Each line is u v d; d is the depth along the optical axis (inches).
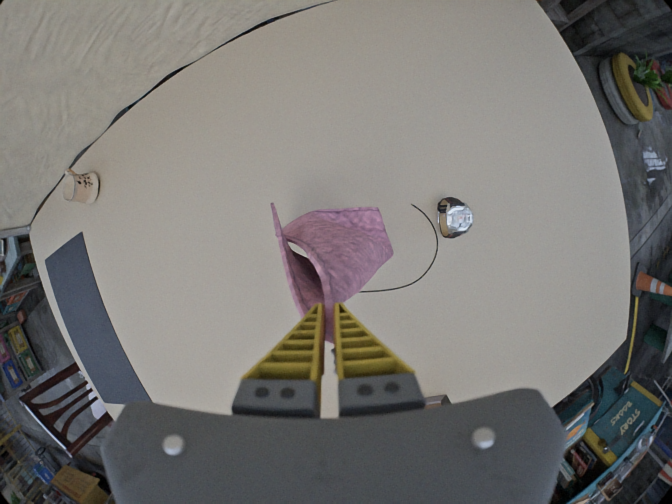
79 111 14.37
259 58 18.54
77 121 14.99
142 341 22.39
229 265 21.04
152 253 21.03
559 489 27.78
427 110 19.04
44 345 55.65
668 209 44.27
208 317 21.74
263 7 15.97
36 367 53.94
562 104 18.23
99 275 21.51
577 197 19.60
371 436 2.02
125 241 20.92
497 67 18.11
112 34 9.91
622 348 52.22
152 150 19.71
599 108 41.86
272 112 19.27
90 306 21.95
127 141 19.55
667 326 51.75
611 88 36.16
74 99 12.79
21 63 4.71
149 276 21.35
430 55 18.25
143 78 16.79
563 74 17.61
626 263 20.42
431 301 21.22
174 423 2.03
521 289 21.00
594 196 19.49
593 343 21.96
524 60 17.76
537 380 22.52
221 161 19.86
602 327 21.65
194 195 20.27
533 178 19.55
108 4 7.05
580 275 20.73
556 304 21.20
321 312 5.07
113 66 12.88
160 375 22.93
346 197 20.16
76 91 12.19
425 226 20.37
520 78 18.13
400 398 2.63
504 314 21.35
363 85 18.85
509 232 20.29
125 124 19.29
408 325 21.53
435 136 19.34
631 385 29.42
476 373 22.24
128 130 19.39
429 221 20.31
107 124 18.95
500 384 22.49
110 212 20.54
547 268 20.68
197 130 19.48
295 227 17.10
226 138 19.59
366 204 20.21
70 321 22.44
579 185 19.41
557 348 21.94
